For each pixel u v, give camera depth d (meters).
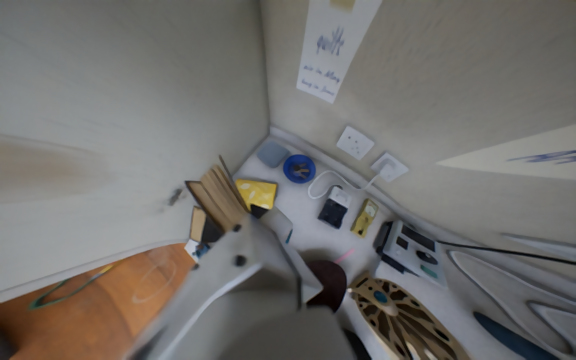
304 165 0.430
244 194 0.373
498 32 0.120
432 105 0.148
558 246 0.236
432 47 0.127
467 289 0.302
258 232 0.060
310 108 0.291
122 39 0.108
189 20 0.126
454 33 0.122
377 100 0.172
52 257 0.152
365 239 0.346
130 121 0.121
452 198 0.231
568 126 0.146
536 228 0.230
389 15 0.126
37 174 0.116
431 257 0.251
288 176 0.401
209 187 0.116
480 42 0.123
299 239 0.352
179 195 0.236
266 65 0.228
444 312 0.282
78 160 0.119
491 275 0.318
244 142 0.377
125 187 0.143
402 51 0.132
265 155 0.436
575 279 0.288
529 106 0.140
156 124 0.133
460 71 0.131
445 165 0.190
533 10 0.116
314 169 0.410
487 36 0.122
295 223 0.368
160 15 0.116
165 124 0.140
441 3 0.118
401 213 0.344
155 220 0.195
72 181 0.124
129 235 0.179
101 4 0.104
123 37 0.108
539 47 0.123
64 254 0.155
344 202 0.360
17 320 0.932
